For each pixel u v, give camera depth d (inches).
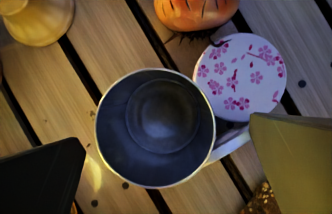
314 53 10.03
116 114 8.72
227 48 8.89
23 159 2.86
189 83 7.56
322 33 9.99
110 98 7.21
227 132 8.57
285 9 10.04
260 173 10.28
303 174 2.35
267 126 3.13
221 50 8.90
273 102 8.87
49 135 10.63
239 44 8.86
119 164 7.12
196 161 7.15
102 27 10.42
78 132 10.57
